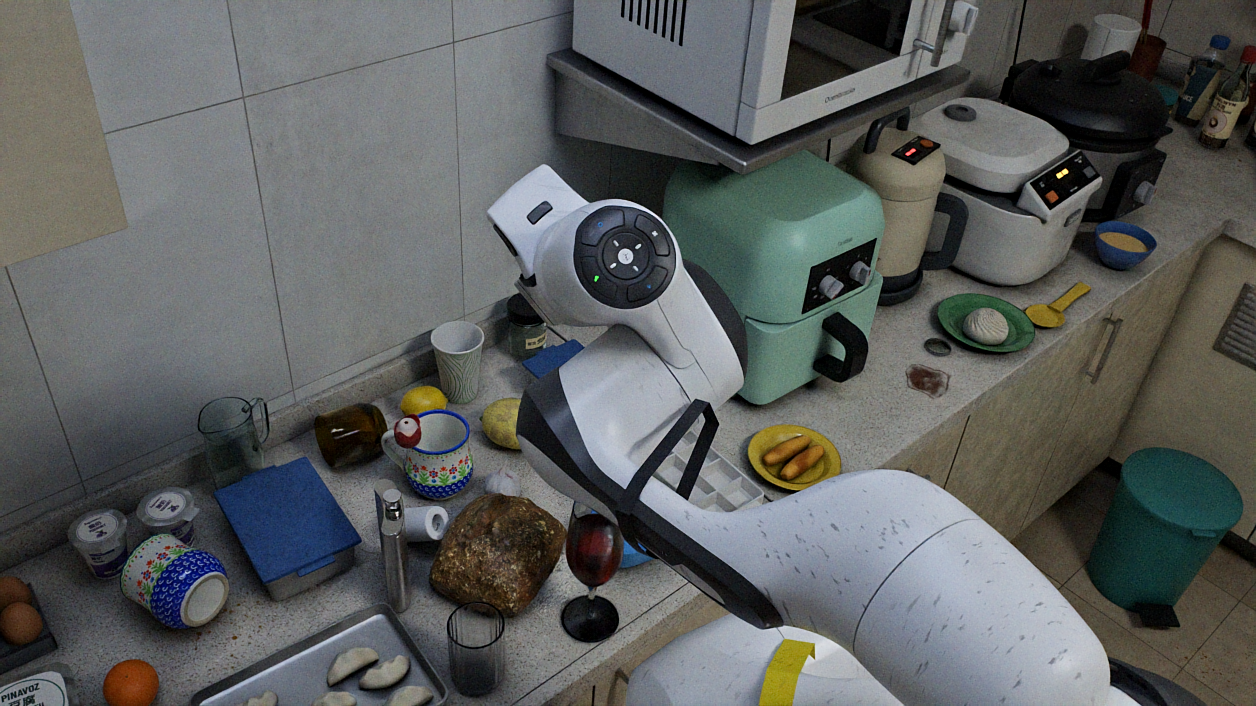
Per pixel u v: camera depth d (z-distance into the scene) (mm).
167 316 1353
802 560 621
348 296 1536
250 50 1250
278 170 1355
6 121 805
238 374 1474
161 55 1183
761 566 635
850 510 619
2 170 820
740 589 641
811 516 630
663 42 1387
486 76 1505
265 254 1405
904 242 1866
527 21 1505
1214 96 2767
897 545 593
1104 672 555
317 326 1525
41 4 781
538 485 1536
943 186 1973
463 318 1721
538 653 1314
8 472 1312
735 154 1350
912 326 1898
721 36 1306
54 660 1263
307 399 1571
